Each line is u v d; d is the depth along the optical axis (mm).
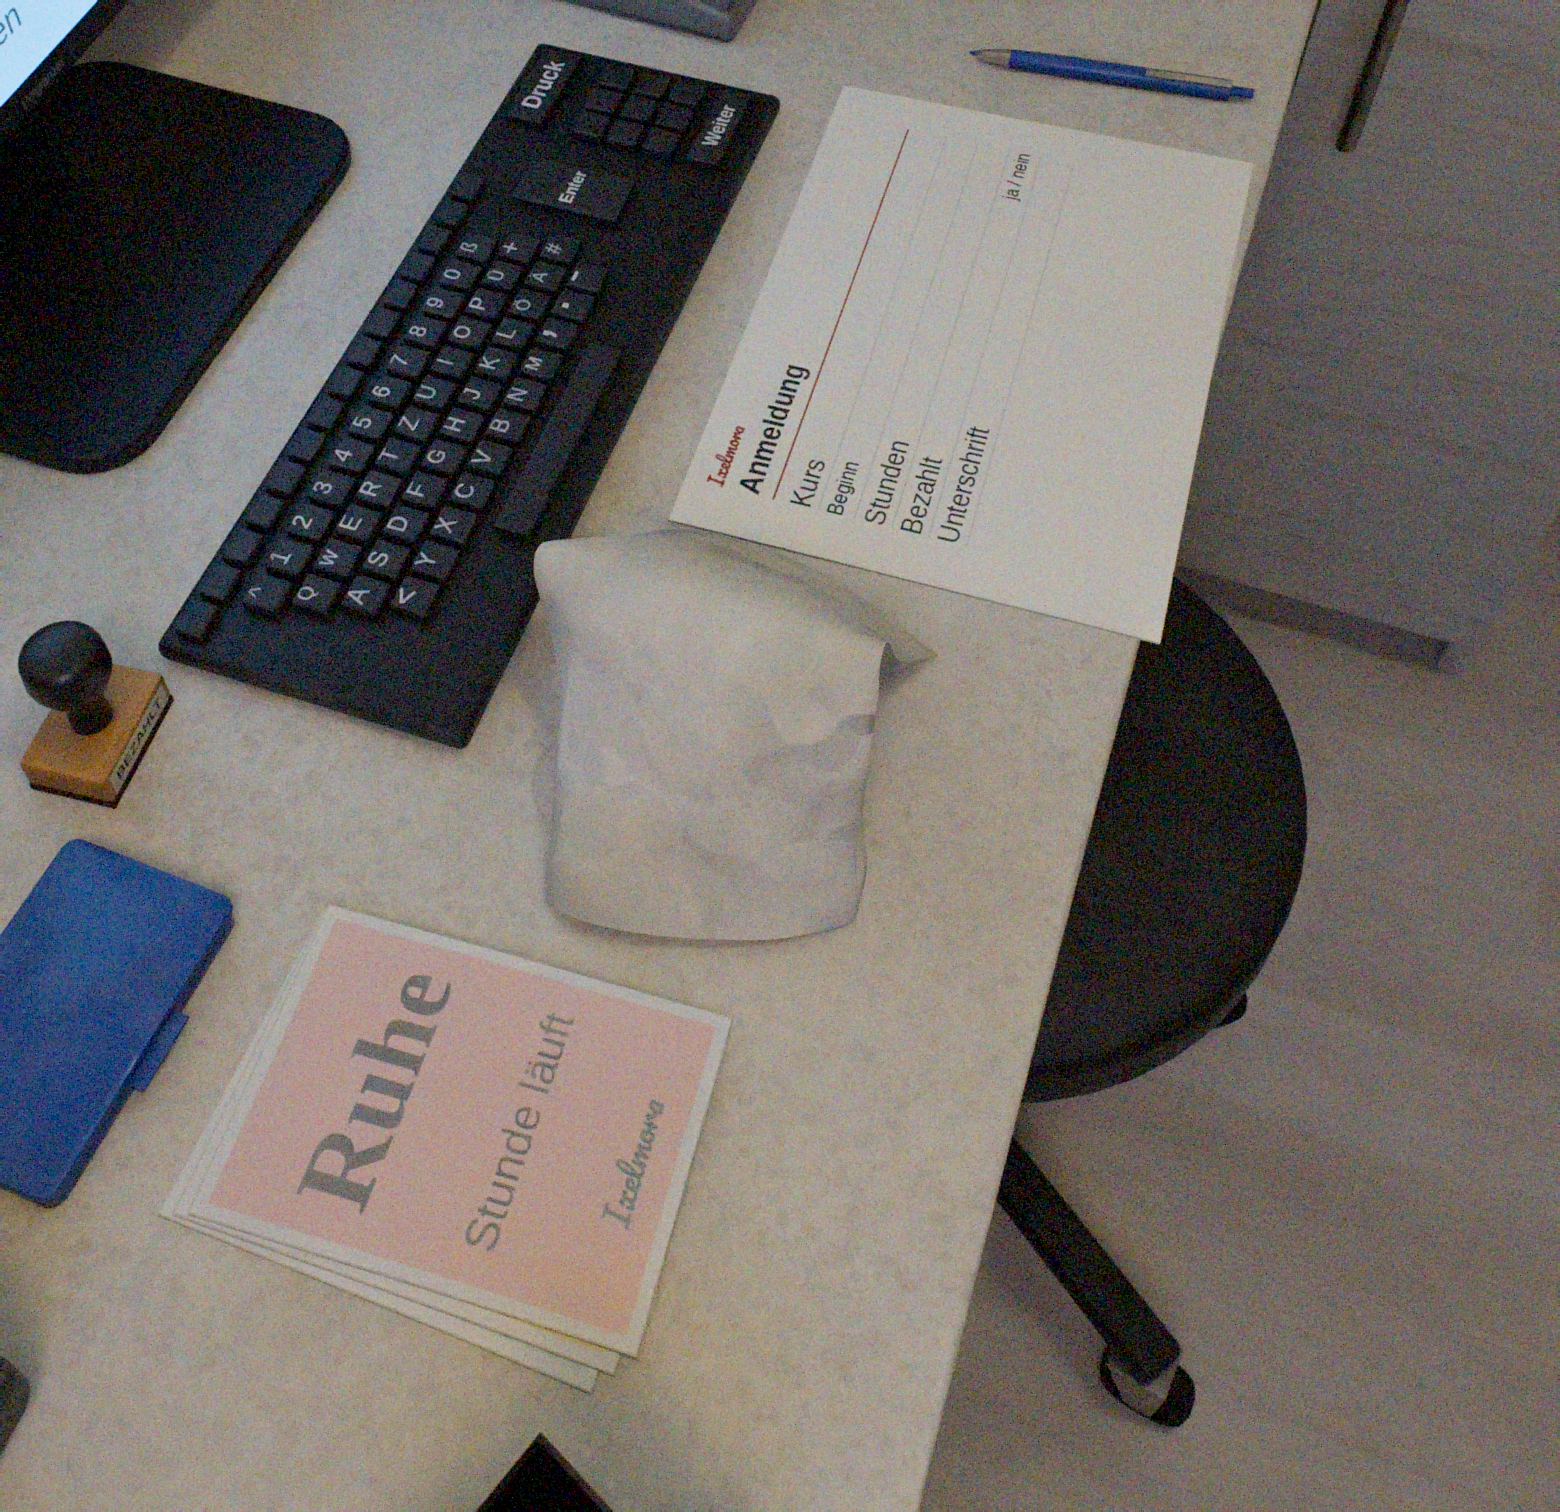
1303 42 1000
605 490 818
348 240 916
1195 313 877
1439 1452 1255
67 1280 620
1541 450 1373
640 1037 660
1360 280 1314
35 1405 598
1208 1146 1373
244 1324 611
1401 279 1301
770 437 834
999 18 1016
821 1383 597
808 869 673
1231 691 1006
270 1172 634
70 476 827
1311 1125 1382
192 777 732
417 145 959
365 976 676
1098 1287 1215
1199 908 929
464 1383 599
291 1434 591
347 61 1000
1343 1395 1275
